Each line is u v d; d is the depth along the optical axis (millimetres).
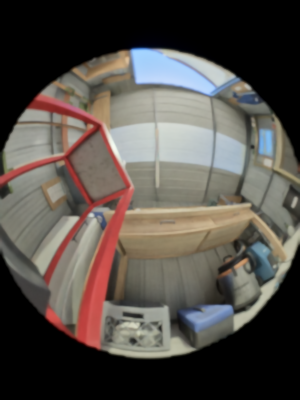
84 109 496
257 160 701
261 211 753
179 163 1516
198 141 1200
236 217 548
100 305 62
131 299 458
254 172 883
